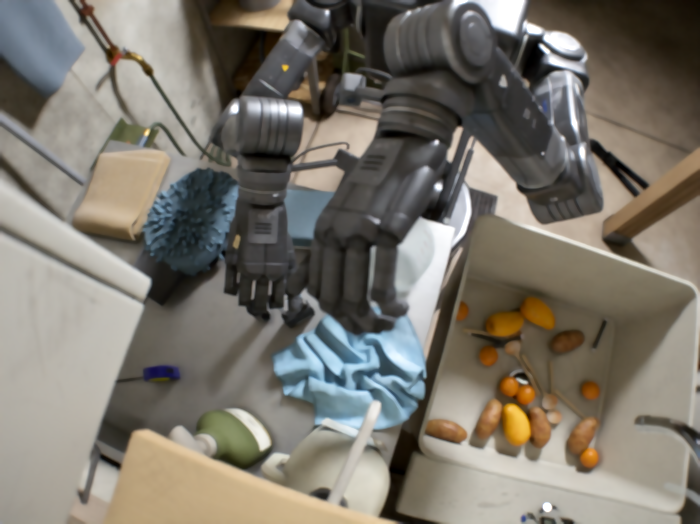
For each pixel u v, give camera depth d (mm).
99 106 1128
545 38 612
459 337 1033
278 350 687
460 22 256
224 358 685
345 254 283
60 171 1061
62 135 1023
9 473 152
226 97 1903
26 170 937
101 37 1026
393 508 885
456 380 999
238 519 216
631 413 832
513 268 966
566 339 967
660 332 823
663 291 804
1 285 131
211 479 223
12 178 900
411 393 641
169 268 689
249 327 701
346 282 277
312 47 698
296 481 406
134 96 1272
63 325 171
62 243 160
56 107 966
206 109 1767
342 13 696
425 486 647
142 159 790
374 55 761
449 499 638
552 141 383
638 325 916
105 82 1114
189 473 224
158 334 699
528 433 900
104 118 1169
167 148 1579
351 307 277
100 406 215
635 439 786
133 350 690
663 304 835
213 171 749
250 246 472
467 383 996
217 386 670
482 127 350
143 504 218
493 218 800
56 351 170
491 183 1783
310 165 480
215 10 1493
